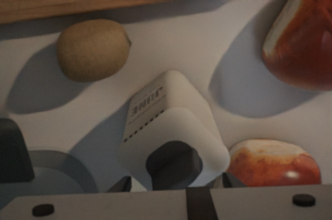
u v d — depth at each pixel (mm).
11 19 256
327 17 229
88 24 249
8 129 232
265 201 110
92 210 110
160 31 281
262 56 276
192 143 220
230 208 106
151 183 231
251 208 105
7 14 255
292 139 319
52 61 289
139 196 120
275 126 314
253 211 103
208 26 280
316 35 234
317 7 233
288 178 274
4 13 255
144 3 254
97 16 276
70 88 298
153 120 221
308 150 323
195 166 204
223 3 274
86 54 239
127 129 245
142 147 222
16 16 256
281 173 275
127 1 253
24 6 253
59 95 300
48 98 301
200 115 240
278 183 274
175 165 217
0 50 285
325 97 304
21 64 289
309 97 304
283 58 251
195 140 220
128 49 253
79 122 309
